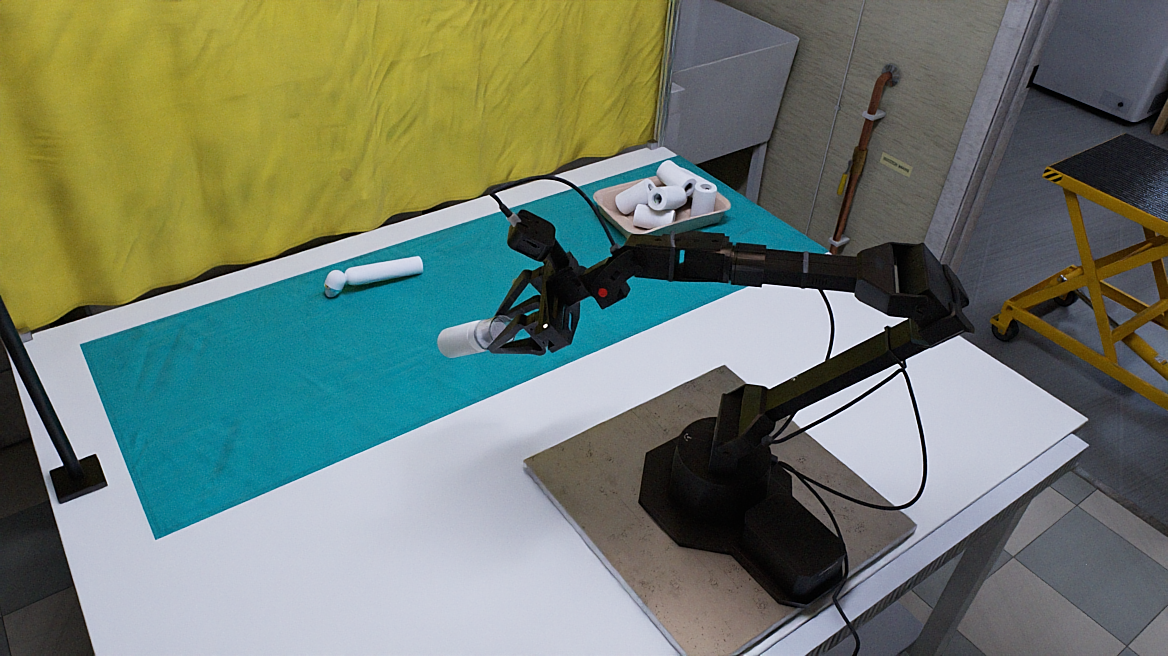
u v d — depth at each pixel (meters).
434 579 1.070
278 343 1.400
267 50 1.389
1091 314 3.064
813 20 2.624
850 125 2.645
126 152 1.344
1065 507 2.365
